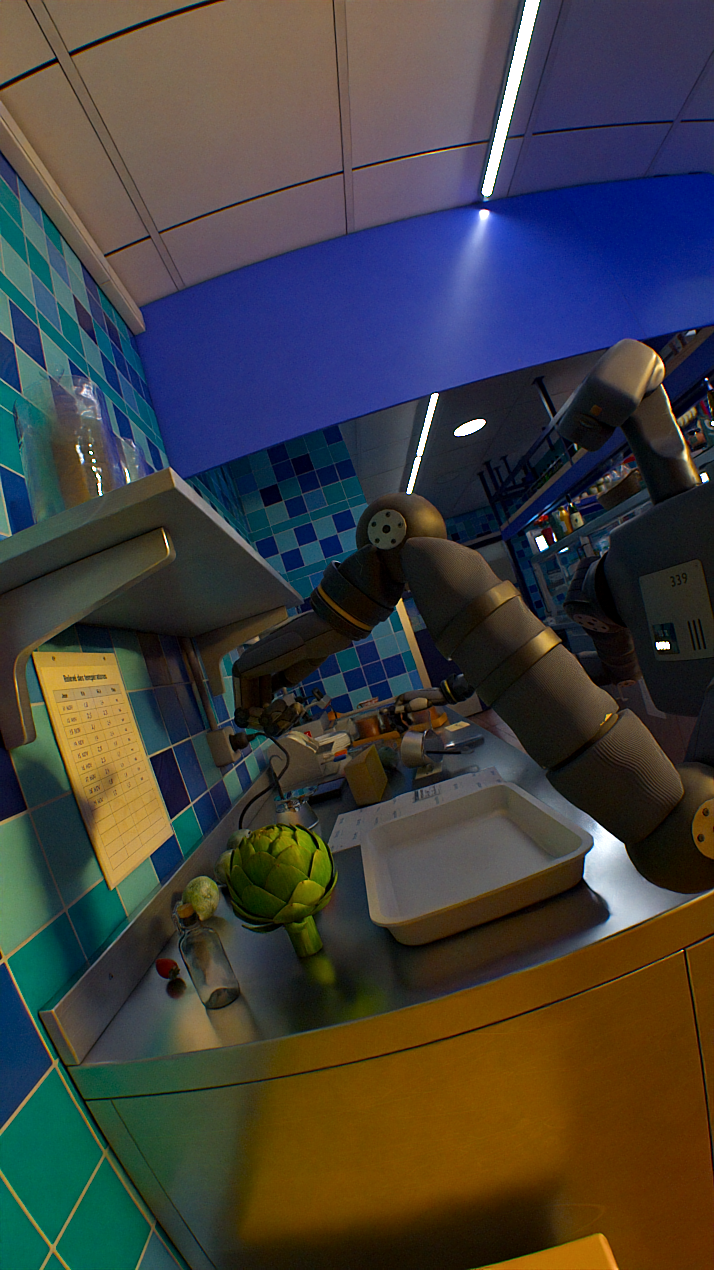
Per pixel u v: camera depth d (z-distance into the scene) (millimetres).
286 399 1567
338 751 1542
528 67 1026
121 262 1396
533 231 1537
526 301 1530
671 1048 347
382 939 485
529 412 3862
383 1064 364
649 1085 347
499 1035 359
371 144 1226
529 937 402
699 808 302
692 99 1147
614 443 2664
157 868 712
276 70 930
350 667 2821
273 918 461
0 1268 216
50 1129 330
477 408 3507
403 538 398
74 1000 415
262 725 455
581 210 1529
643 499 2437
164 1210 369
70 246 1155
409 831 717
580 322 1516
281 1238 361
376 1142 361
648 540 620
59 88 805
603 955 356
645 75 1060
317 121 1108
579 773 336
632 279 1509
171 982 510
